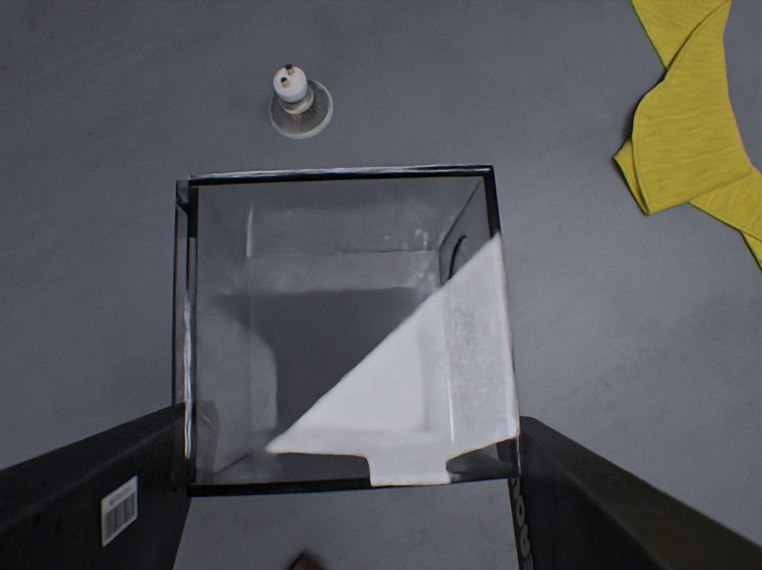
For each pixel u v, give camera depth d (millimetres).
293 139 399
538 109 393
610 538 72
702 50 383
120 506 90
